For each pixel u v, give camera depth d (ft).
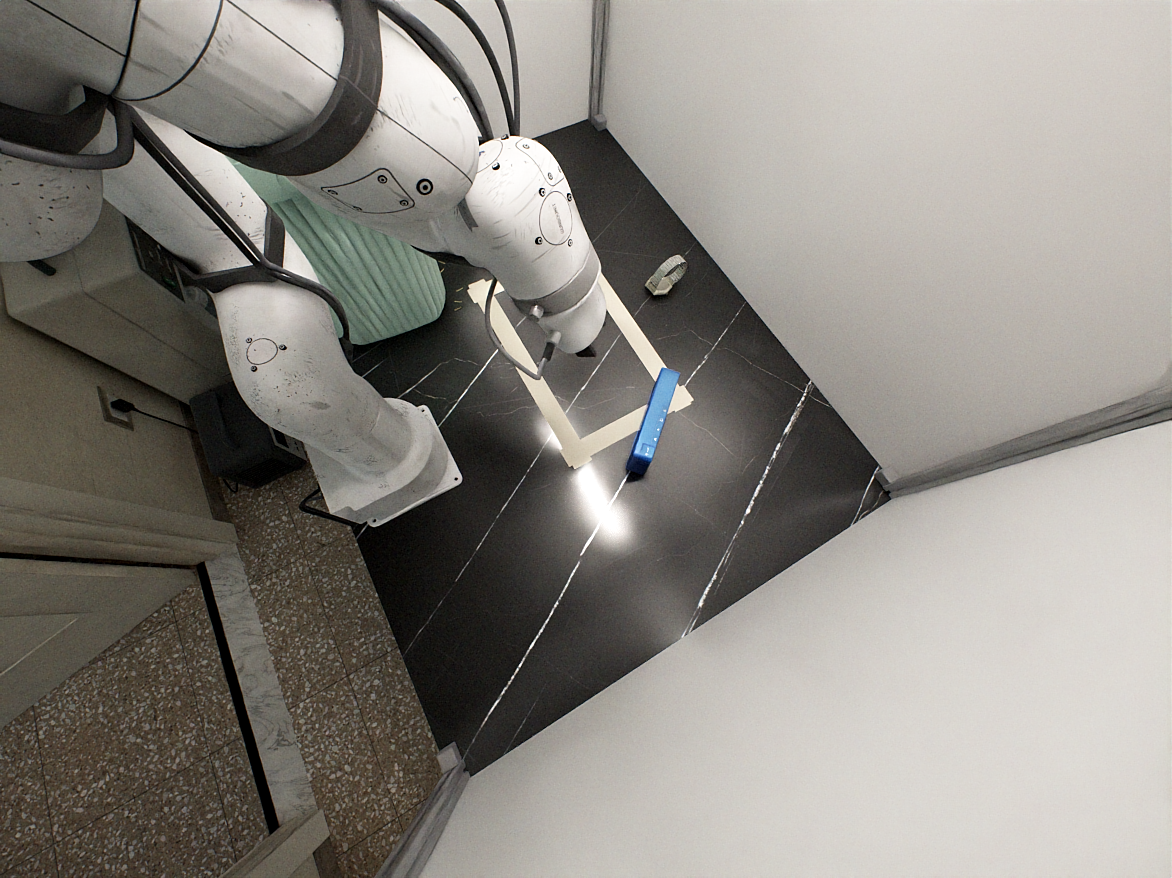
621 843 0.684
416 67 0.616
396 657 4.221
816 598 1.252
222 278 1.044
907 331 1.567
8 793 3.745
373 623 4.314
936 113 1.202
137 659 4.127
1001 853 0.372
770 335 2.187
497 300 2.194
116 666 4.101
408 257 1.668
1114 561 0.654
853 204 1.526
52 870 3.585
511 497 1.857
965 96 1.132
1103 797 0.368
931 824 0.431
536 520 1.829
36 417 3.136
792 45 1.458
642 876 0.590
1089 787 0.382
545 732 1.522
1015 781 0.424
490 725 1.573
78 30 0.412
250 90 0.504
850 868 0.436
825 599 1.202
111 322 3.525
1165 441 0.934
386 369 2.039
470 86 0.750
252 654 4.180
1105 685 0.467
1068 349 1.187
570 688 1.623
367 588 4.421
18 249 0.548
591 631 1.692
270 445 4.213
